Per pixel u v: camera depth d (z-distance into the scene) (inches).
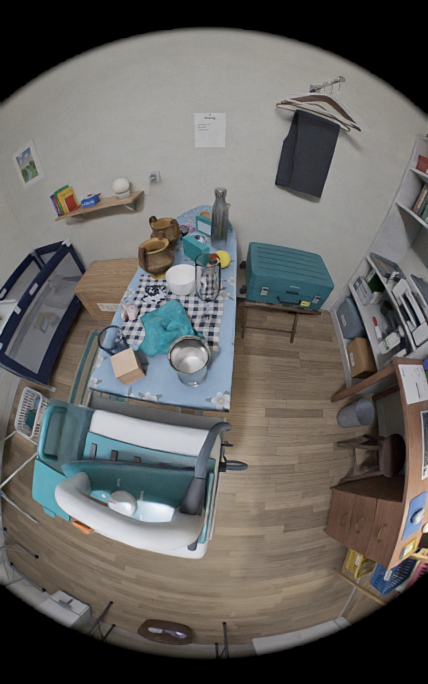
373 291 48.60
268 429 47.29
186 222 34.37
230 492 38.95
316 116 13.05
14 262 42.97
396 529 9.59
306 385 53.17
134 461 9.56
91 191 35.14
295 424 47.52
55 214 39.39
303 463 41.66
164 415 17.51
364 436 42.68
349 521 22.37
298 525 31.93
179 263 26.97
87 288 50.84
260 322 64.66
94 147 23.51
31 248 49.52
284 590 18.22
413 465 14.67
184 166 31.24
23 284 50.51
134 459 9.62
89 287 51.01
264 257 40.44
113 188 30.93
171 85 11.79
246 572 24.63
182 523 4.87
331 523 27.66
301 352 58.80
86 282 52.36
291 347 59.76
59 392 51.39
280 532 31.46
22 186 25.94
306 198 33.80
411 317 25.70
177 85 11.92
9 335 31.77
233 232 32.01
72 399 50.39
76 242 50.96
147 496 6.79
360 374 46.47
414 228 25.36
